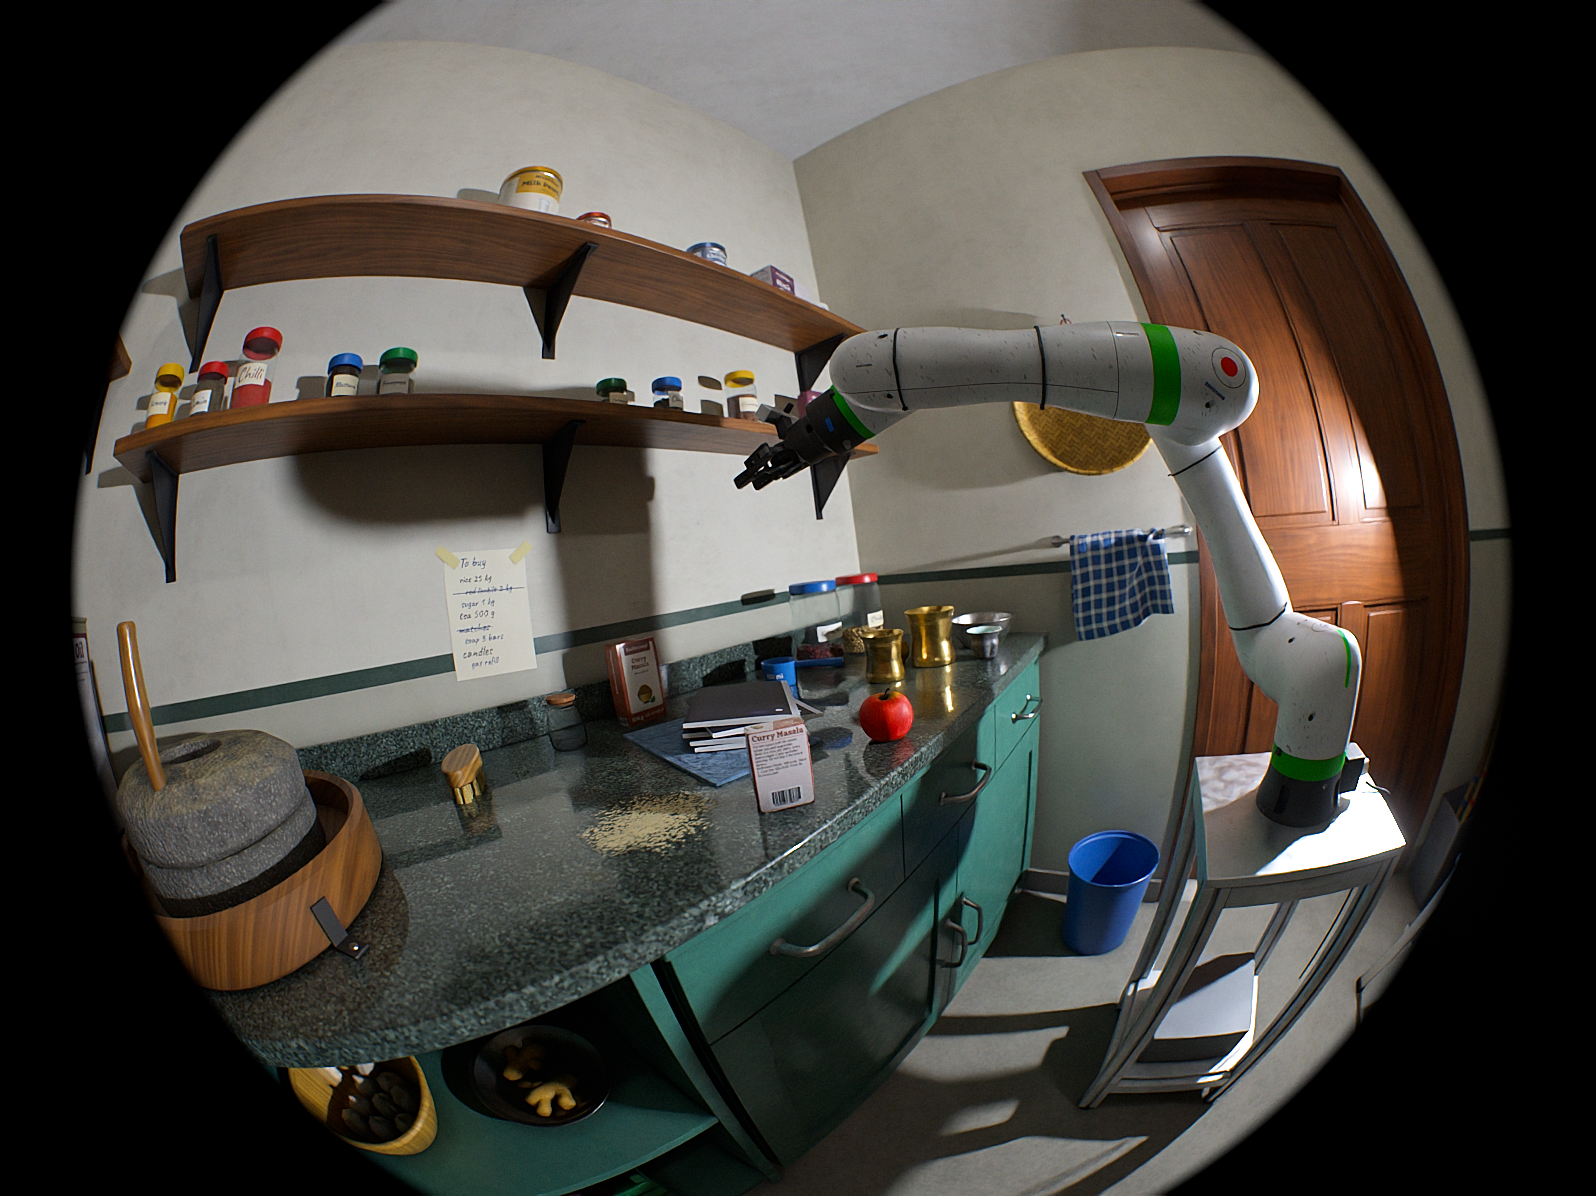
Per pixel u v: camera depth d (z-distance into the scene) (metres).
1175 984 0.316
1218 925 0.678
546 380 0.787
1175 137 0.546
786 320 1.115
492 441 0.698
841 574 1.435
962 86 0.904
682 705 0.890
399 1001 0.139
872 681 0.897
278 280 0.320
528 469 0.767
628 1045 0.418
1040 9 0.415
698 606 1.044
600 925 0.274
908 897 0.589
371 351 0.519
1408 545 0.426
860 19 0.636
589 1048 0.388
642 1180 0.230
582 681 0.830
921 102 1.021
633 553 0.930
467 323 0.653
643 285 0.845
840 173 1.302
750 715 0.632
